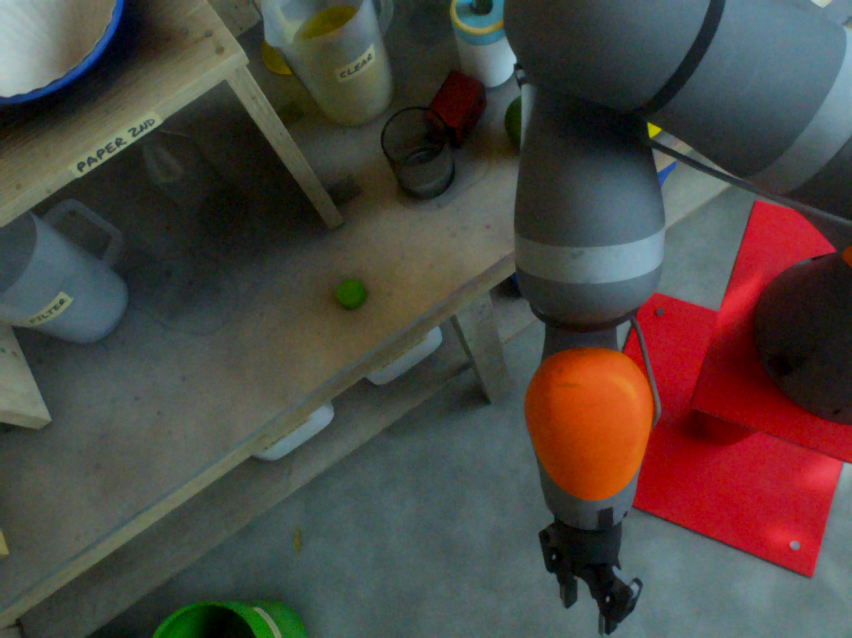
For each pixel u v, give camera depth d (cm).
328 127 96.5
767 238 98.7
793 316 86.2
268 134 69.6
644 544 154.9
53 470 86.9
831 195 54.7
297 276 89.8
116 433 87.1
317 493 171.3
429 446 170.3
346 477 171.4
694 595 150.0
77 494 85.4
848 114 50.8
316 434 152.4
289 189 94.3
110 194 99.3
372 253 89.0
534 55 50.5
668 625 149.0
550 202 58.2
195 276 92.5
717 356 94.7
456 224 88.3
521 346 174.4
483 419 170.1
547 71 51.4
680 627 148.5
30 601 90.1
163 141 100.7
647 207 57.9
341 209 91.9
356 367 90.0
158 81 59.2
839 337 78.3
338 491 170.6
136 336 91.1
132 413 87.6
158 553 149.9
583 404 64.6
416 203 90.2
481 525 162.2
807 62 49.9
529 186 60.6
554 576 156.0
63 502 85.3
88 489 85.3
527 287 63.2
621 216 56.7
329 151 95.2
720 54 47.5
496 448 167.3
